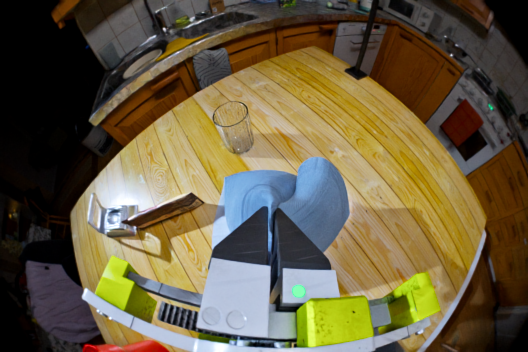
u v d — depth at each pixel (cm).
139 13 39.1
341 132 38.3
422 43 62.3
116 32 39.1
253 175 27.0
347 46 78.9
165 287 6.0
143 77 40.3
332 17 54.2
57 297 29.6
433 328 20.6
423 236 28.8
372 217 31.3
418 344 19.9
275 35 56.3
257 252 8.1
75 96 158.9
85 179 137.7
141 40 54.5
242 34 48.0
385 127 38.7
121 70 52.0
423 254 27.5
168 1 43.2
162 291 5.8
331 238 21.6
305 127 39.1
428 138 37.4
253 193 14.8
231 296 5.2
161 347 22.5
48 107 123.6
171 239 31.8
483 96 42.0
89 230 33.1
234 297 5.2
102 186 37.7
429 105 93.1
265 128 39.5
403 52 82.6
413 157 35.4
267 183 15.9
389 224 30.5
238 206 19.1
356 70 44.8
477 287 72.2
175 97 57.4
